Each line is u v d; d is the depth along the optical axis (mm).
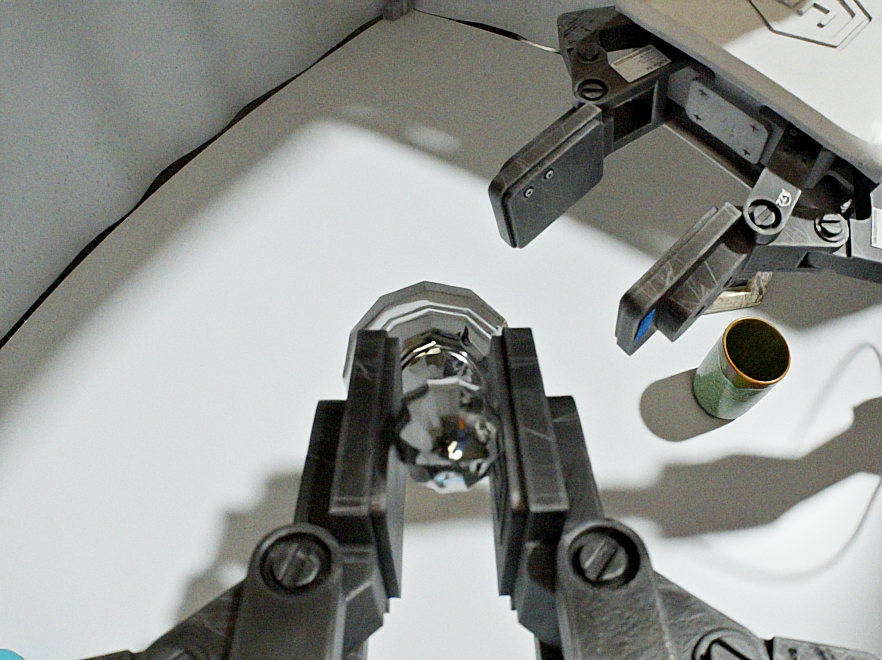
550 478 72
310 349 579
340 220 675
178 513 484
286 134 767
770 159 133
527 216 158
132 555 458
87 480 496
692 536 470
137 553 460
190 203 699
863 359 563
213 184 717
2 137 484
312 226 670
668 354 572
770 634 414
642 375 560
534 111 787
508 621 437
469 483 68
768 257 137
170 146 725
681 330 137
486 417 71
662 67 151
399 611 442
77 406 541
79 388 553
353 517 68
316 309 606
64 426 527
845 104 119
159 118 682
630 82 152
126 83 606
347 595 66
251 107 894
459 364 126
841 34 126
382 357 91
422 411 71
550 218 169
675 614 63
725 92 149
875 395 538
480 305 187
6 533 458
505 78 834
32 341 586
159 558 459
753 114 144
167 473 505
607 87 153
